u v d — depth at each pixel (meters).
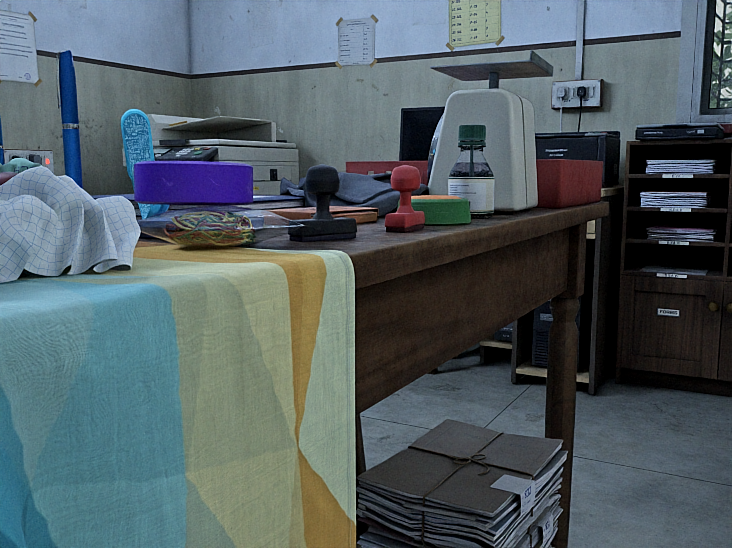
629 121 2.981
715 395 2.602
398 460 1.141
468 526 0.987
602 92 3.006
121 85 3.668
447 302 0.770
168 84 3.952
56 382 0.285
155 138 3.389
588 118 3.059
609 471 1.949
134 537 0.332
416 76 3.420
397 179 0.664
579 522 1.667
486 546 0.984
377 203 0.851
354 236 0.602
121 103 3.676
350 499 0.498
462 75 0.982
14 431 0.270
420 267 0.588
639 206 2.639
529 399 2.563
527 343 2.830
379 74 3.514
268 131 3.599
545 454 1.158
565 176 1.051
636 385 2.725
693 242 2.531
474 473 1.096
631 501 1.772
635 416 2.383
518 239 0.819
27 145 3.227
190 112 4.117
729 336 2.513
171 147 3.268
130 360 0.315
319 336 0.448
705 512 1.714
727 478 1.902
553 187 1.045
